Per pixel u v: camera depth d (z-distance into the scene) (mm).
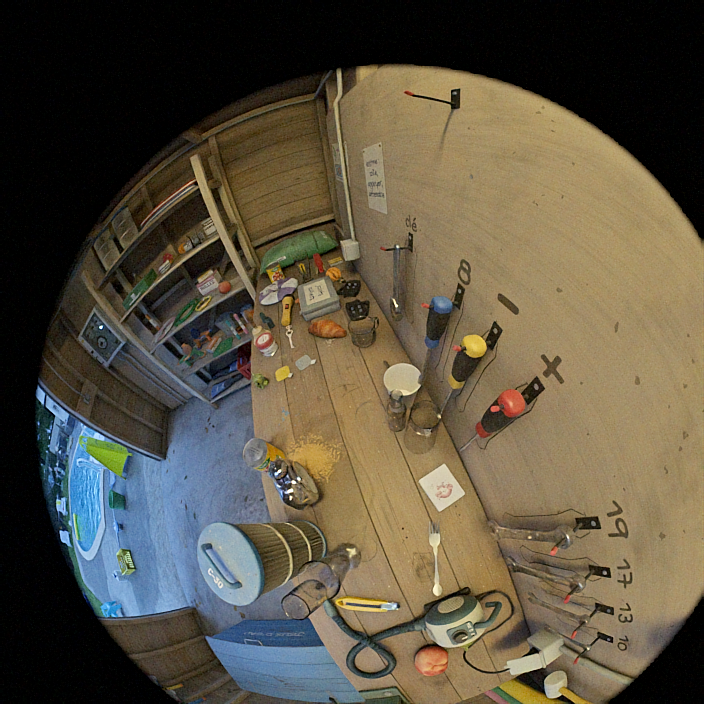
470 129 67
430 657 295
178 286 803
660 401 75
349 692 442
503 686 258
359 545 478
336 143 315
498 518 432
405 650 352
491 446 379
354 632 366
